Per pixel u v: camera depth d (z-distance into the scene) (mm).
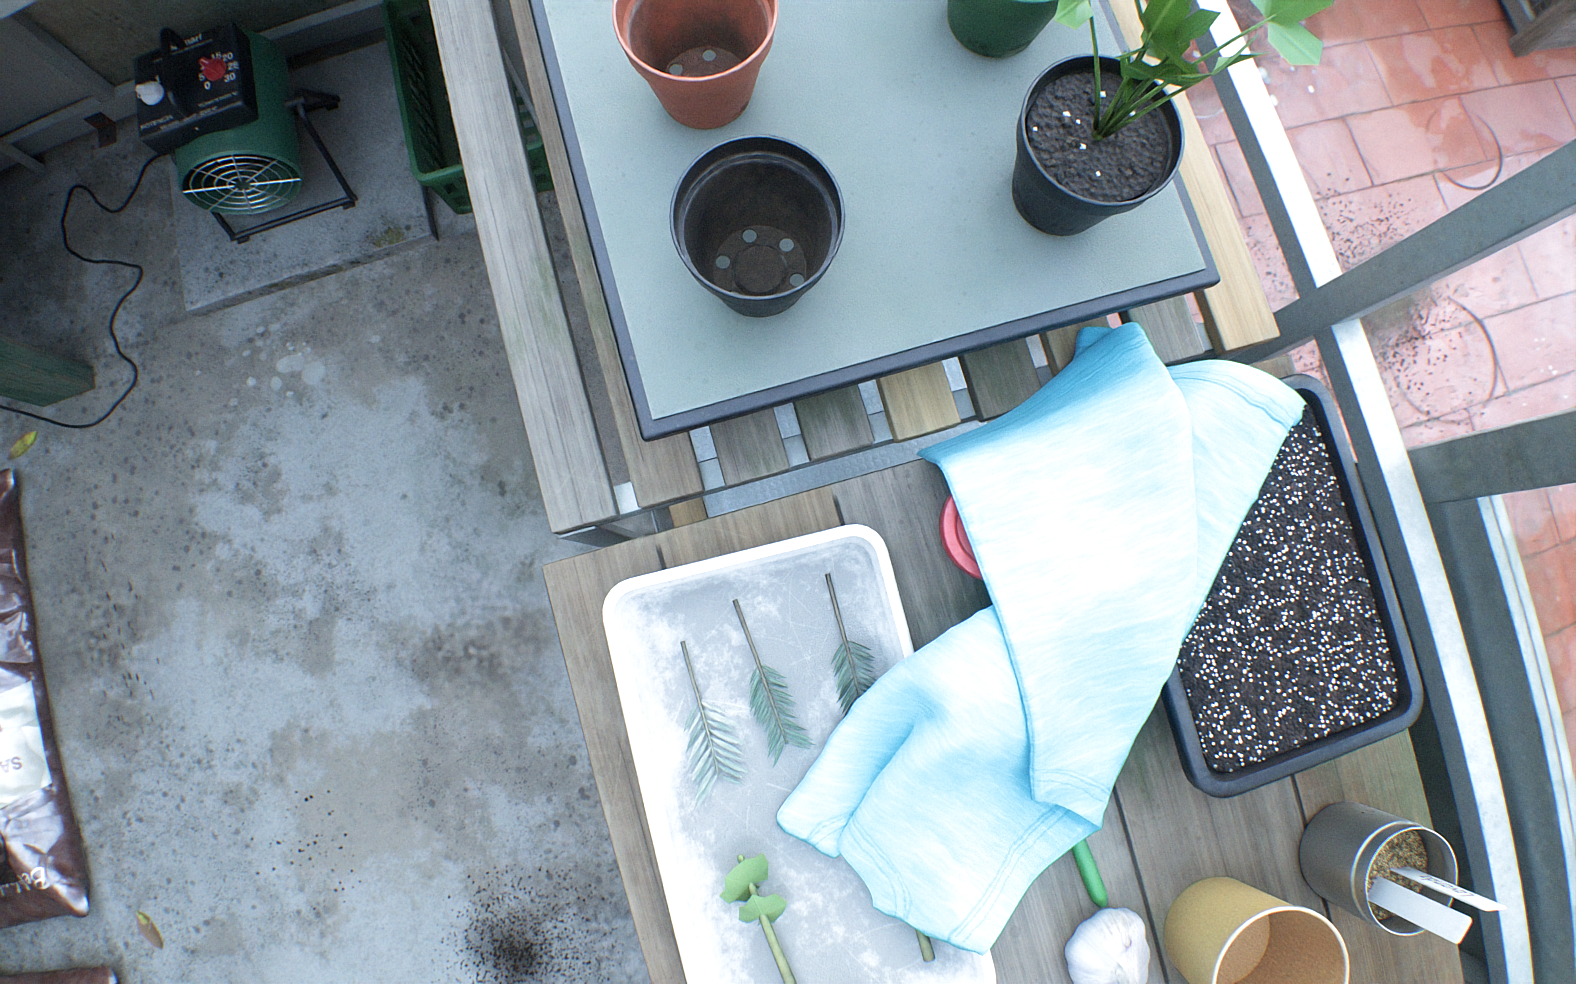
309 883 1295
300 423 1392
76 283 1425
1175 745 552
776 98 517
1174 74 370
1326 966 470
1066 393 553
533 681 1339
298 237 1393
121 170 1454
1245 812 547
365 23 1464
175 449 1386
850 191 509
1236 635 512
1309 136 1464
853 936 535
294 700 1333
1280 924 517
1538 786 542
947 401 582
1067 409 530
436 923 1289
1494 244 431
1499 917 536
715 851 542
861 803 523
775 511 572
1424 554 569
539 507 1375
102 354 1408
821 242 465
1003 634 484
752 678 547
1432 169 1459
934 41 522
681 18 494
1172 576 483
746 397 495
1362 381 585
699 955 517
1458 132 1471
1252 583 516
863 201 508
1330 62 1486
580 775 1321
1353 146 1463
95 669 1337
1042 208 469
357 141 1415
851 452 604
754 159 447
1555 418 471
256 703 1332
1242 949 526
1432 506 615
